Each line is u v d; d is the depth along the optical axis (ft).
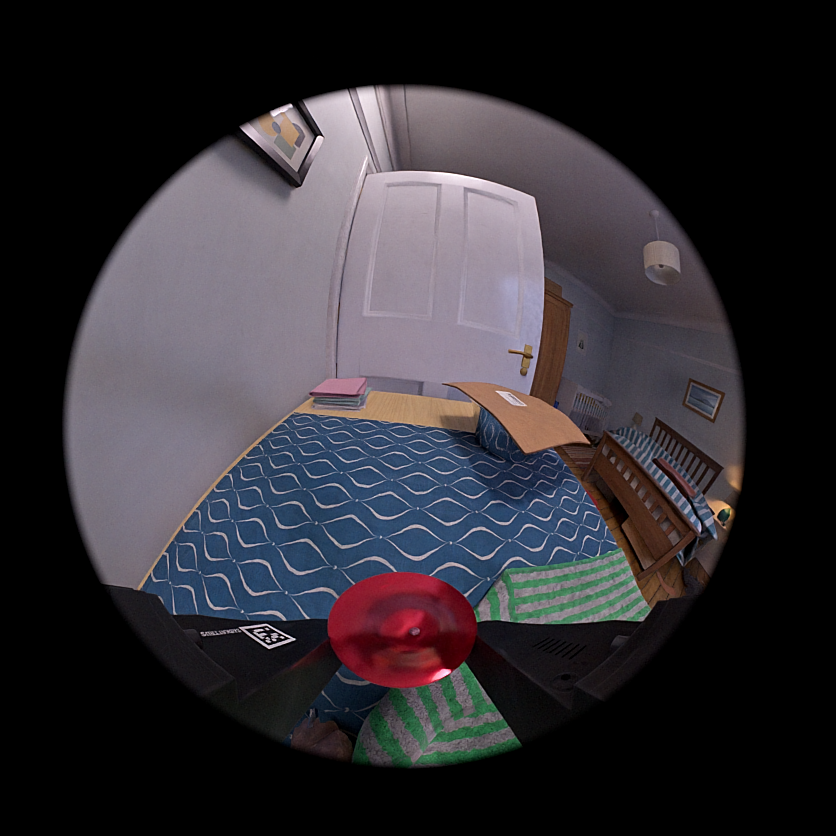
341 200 0.938
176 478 0.388
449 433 1.443
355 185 0.850
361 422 1.475
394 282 2.031
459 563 0.551
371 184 0.978
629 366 4.579
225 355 0.728
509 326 2.099
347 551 0.568
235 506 0.581
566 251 3.021
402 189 1.081
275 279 0.906
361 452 1.132
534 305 1.818
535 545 0.573
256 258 0.592
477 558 0.565
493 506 0.811
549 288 4.631
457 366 2.436
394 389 2.749
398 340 2.370
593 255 2.001
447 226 1.439
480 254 1.645
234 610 0.176
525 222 1.063
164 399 0.311
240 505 0.599
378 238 1.675
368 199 1.197
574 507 0.728
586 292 4.826
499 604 0.331
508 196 0.806
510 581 0.389
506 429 0.790
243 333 0.832
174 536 0.229
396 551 0.596
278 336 1.241
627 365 4.747
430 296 2.067
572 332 6.422
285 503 0.701
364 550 0.584
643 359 3.231
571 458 5.738
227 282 0.484
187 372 0.448
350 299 2.143
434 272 1.877
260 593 0.296
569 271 4.380
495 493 0.892
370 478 0.943
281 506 0.680
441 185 0.940
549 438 0.740
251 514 0.584
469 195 1.014
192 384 0.505
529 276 1.608
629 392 4.893
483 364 2.369
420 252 1.764
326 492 0.815
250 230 0.363
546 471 1.058
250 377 1.032
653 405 2.914
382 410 1.724
